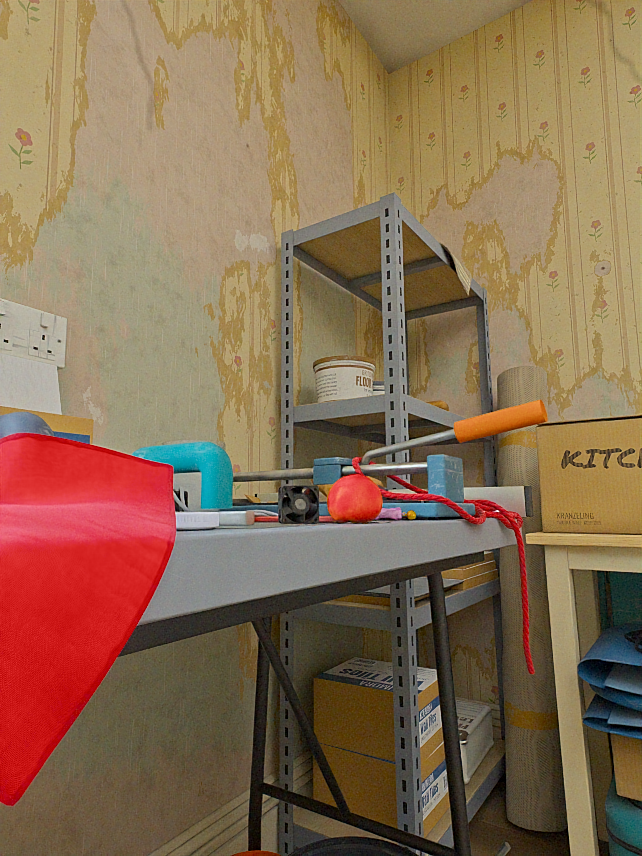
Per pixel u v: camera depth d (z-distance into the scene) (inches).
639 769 42.27
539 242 72.92
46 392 33.80
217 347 50.43
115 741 38.50
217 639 47.18
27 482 13.59
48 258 37.56
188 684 44.18
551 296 71.20
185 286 47.82
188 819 43.13
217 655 47.03
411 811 43.45
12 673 8.98
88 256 40.13
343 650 63.31
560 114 73.57
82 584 10.33
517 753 55.78
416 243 60.02
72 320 38.57
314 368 57.25
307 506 22.79
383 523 22.55
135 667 40.28
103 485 14.26
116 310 41.67
